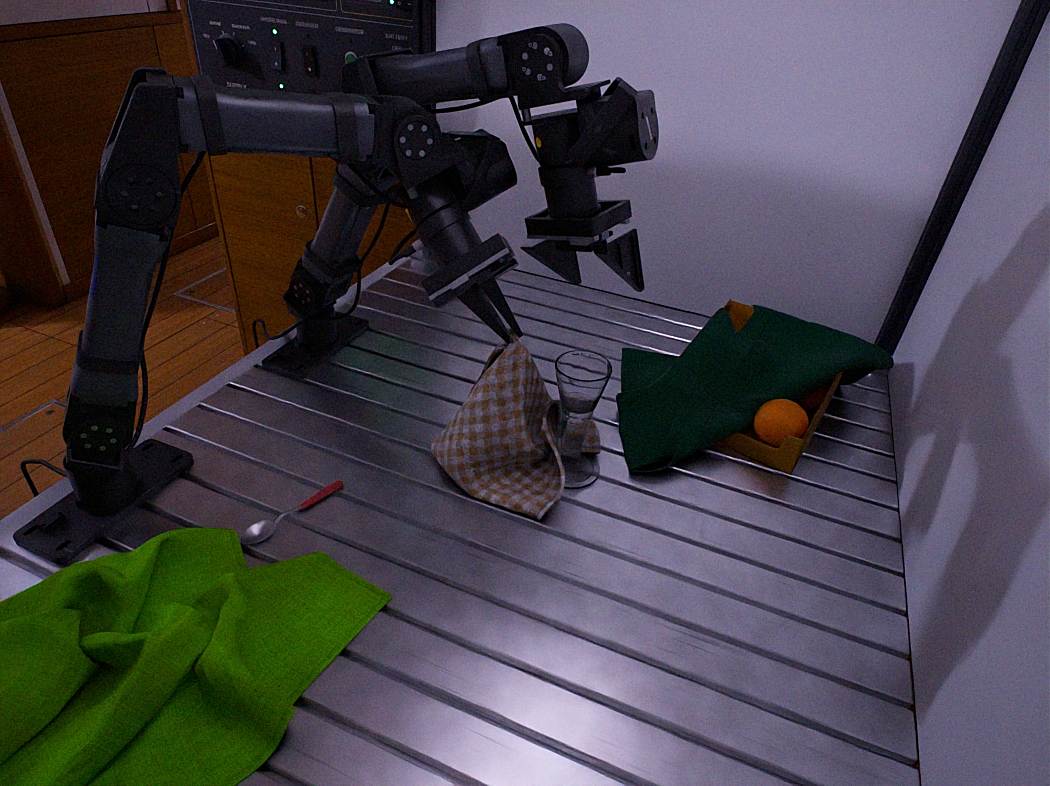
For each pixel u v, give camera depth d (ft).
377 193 2.315
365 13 4.187
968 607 1.859
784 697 2.007
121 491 2.383
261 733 1.767
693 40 3.291
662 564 2.406
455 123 4.012
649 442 2.956
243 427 2.866
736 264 3.800
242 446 2.765
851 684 2.076
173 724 1.787
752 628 2.205
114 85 8.028
